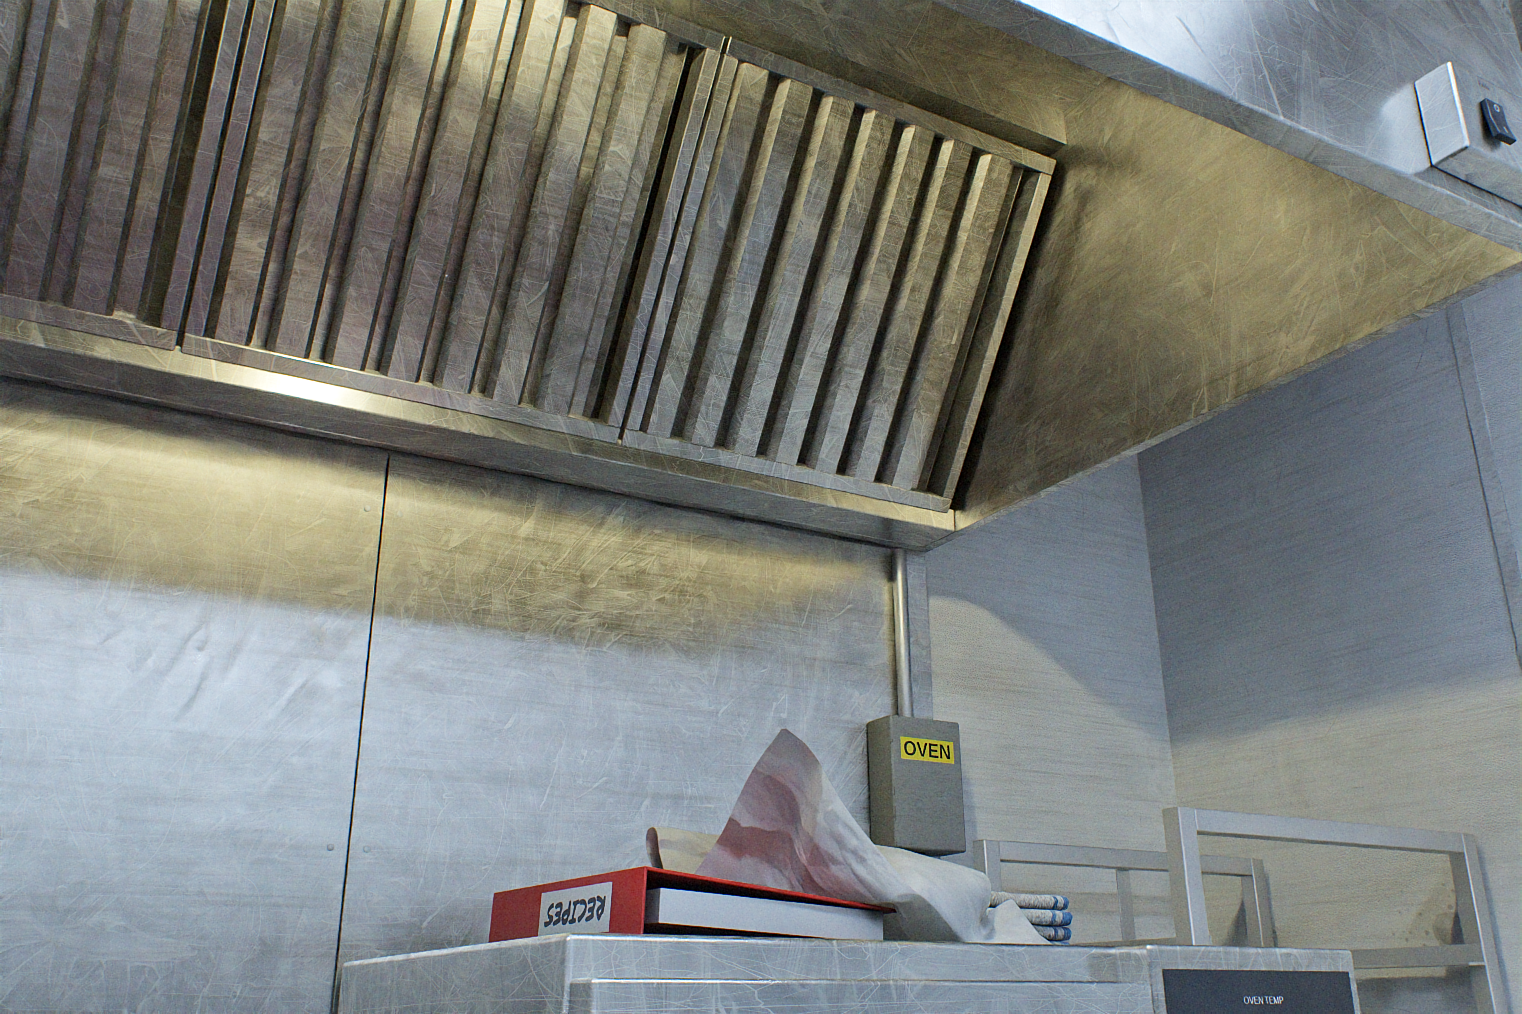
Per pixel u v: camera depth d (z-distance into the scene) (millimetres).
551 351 1650
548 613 1698
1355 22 1159
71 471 1468
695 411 1750
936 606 2033
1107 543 2263
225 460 1555
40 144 1363
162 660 1453
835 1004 950
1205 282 1600
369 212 1512
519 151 1564
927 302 1885
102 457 1488
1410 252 1358
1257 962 1169
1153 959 1112
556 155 1583
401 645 1590
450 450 1659
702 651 1792
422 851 1527
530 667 1663
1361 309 1398
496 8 1513
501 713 1625
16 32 1331
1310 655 1981
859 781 1851
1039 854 1764
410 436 1618
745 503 1837
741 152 1679
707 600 1821
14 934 1307
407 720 1565
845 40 1719
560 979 908
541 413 1655
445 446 1647
